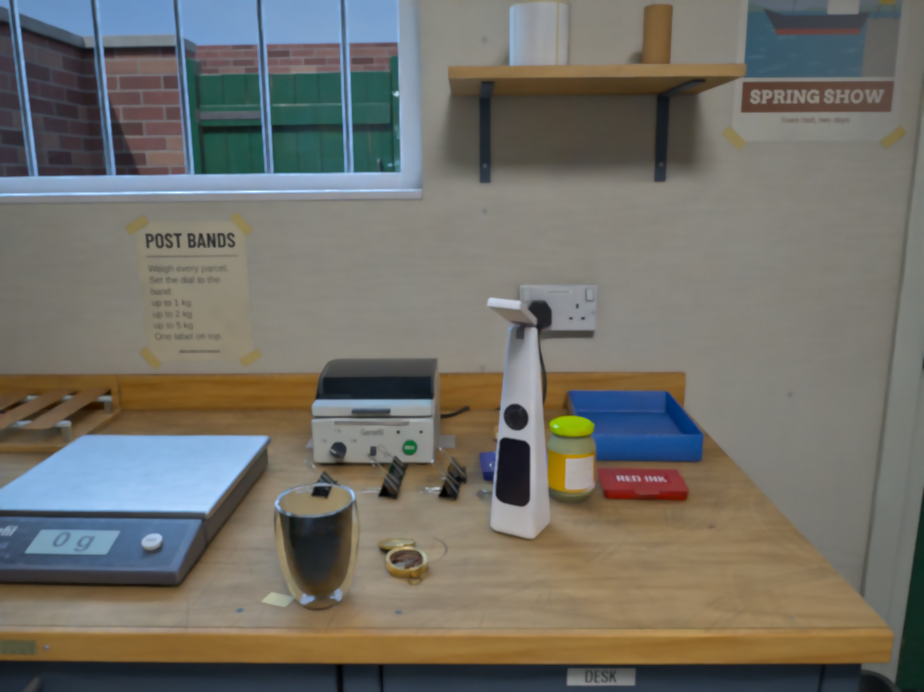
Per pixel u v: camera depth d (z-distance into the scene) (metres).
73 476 0.989
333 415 1.136
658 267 1.389
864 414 1.445
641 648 0.723
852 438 1.456
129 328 1.432
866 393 1.436
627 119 1.332
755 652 0.722
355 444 1.143
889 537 1.484
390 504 1.018
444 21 1.301
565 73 1.090
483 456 1.149
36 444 1.228
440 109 1.334
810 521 1.496
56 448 1.222
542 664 0.763
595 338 1.421
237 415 1.412
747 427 1.455
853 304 1.398
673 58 1.308
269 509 1.005
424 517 0.978
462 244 1.386
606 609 0.764
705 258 1.384
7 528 0.865
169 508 0.889
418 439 1.139
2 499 0.917
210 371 1.448
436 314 1.416
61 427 1.313
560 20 1.141
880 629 0.723
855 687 0.763
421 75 1.321
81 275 1.411
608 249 1.383
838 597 0.780
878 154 1.337
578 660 0.727
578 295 1.373
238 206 1.378
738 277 1.391
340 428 1.137
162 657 0.735
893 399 1.421
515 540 0.913
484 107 1.327
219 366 1.446
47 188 1.504
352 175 1.489
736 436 1.459
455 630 0.731
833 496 1.483
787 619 0.742
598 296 1.403
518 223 1.376
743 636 0.719
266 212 1.379
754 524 0.948
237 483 0.987
